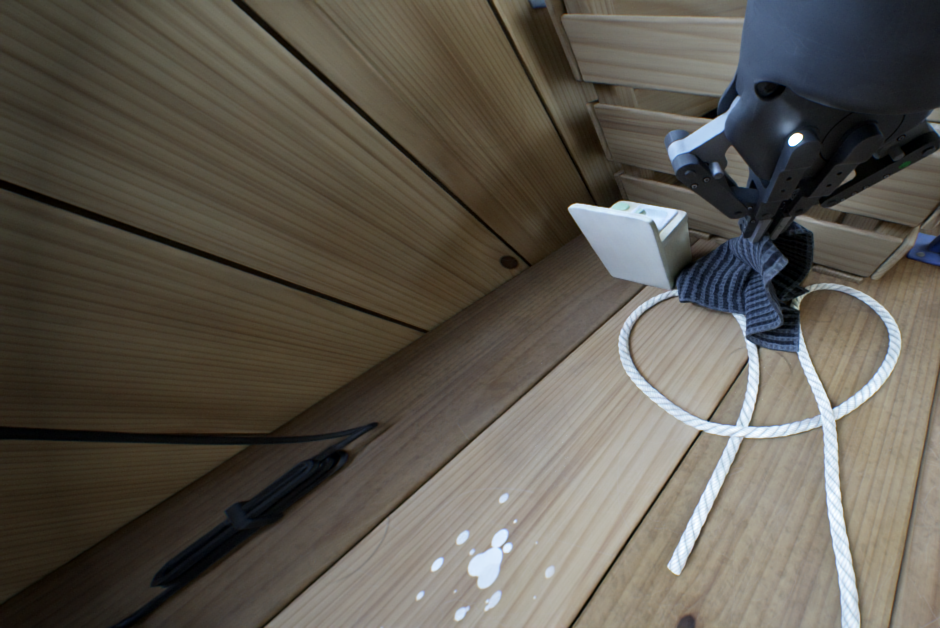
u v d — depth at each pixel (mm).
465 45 220
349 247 225
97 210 143
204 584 179
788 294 313
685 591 172
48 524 179
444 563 183
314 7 162
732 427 216
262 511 191
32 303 142
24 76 119
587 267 362
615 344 286
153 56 136
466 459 222
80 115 130
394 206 234
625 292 332
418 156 231
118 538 195
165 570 175
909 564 177
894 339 271
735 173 271
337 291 232
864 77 67
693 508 198
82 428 171
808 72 70
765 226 179
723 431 215
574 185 365
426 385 263
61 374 157
